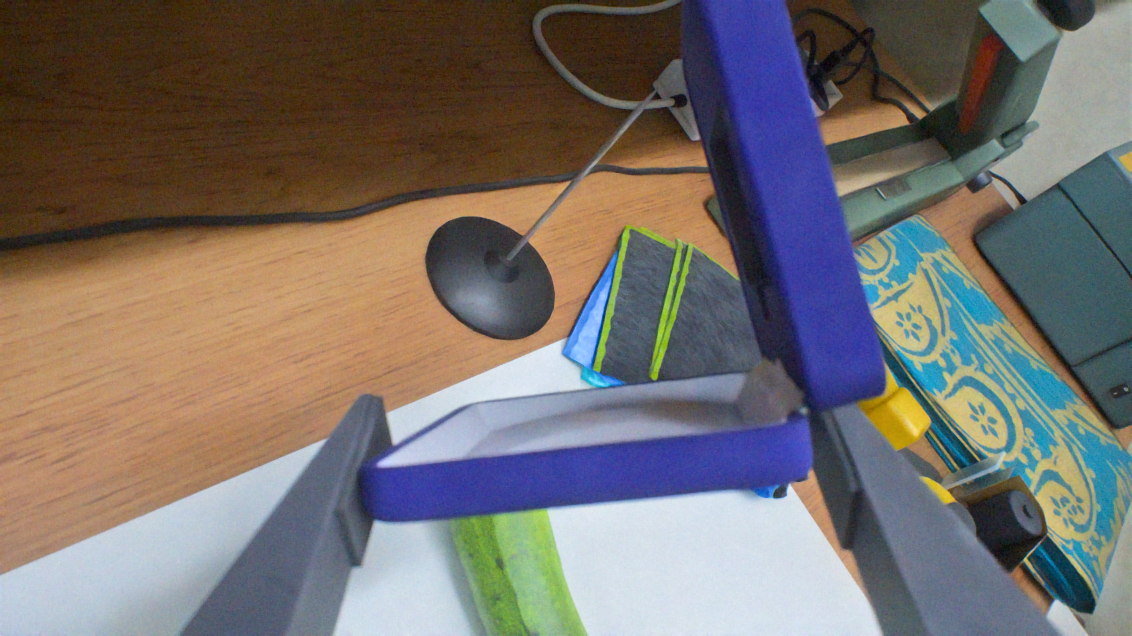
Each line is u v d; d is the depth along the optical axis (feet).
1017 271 2.885
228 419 1.167
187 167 1.347
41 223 1.167
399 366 1.371
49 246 1.156
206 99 1.440
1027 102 2.270
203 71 1.469
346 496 0.464
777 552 1.622
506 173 1.777
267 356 1.250
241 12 1.595
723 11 0.421
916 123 2.793
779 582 1.582
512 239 1.622
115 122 1.317
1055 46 1.682
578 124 2.021
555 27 2.198
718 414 0.579
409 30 1.851
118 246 1.212
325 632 0.433
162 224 1.255
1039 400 2.366
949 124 2.763
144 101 1.368
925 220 2.670
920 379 2.112
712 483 0.432
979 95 2.083
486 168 1.750
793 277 0.421
